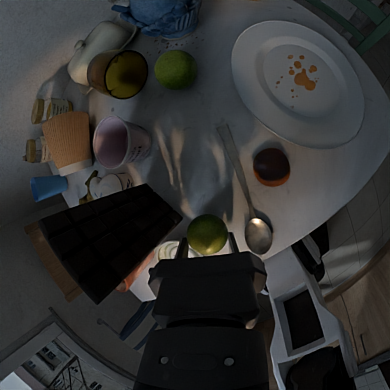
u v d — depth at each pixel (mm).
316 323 157
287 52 118
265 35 113
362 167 119
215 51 158
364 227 594
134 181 259
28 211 530
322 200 157
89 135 262
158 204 223
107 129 198
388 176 416
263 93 144
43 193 276
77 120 216
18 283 314
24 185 412
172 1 81
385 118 68
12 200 385
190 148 209
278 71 134
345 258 694
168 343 58
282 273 283
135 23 115
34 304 320
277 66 132
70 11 85
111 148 220
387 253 360
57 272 444
